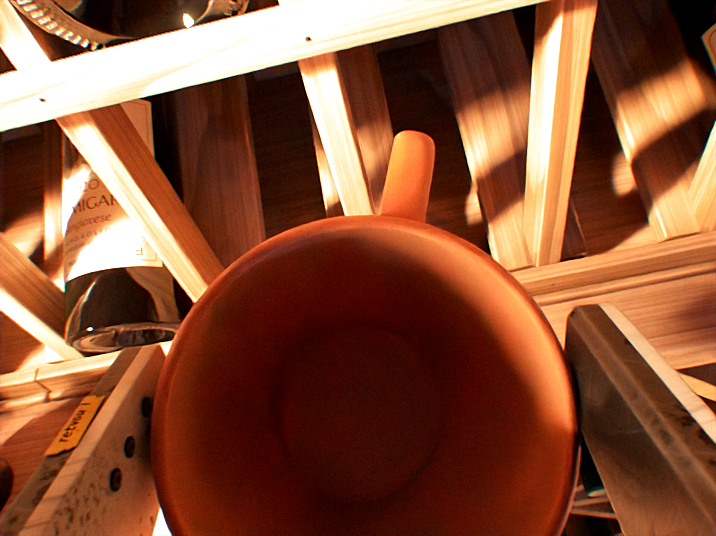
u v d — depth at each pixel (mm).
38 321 329
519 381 124
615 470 90
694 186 338
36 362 398
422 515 149
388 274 141
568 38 223
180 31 201
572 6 213
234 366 140
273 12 197
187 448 108
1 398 373
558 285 341
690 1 340
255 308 131
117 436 90
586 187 402
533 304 106
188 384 109
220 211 390
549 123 257
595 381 95
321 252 121
